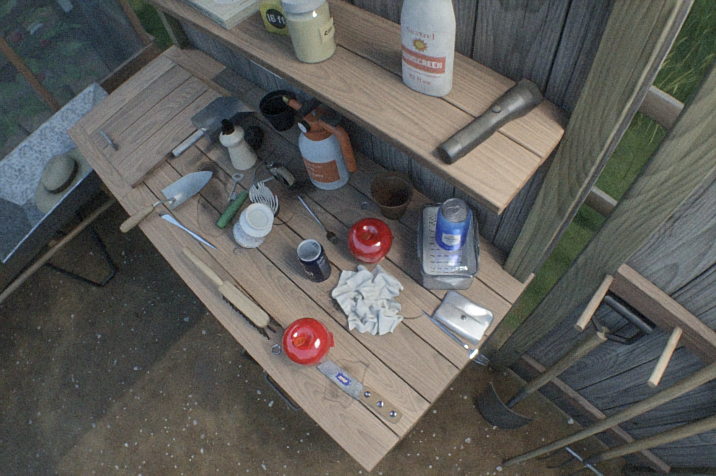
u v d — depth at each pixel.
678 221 0.549
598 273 0.752
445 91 0.586
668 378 0.834
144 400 1.821
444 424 1.647
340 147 1.004
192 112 1.296
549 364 1.304
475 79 0.605
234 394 1.798
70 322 2.046
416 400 0.867
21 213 1.828
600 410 1.262
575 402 1.301
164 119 1.301
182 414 1.777
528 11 0.488
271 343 0.959
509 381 1.689
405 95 0.604
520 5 0.490
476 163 0.537
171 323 1.982
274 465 1.645
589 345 0.906
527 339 1.230
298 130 1.233
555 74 0.532
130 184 1.196
